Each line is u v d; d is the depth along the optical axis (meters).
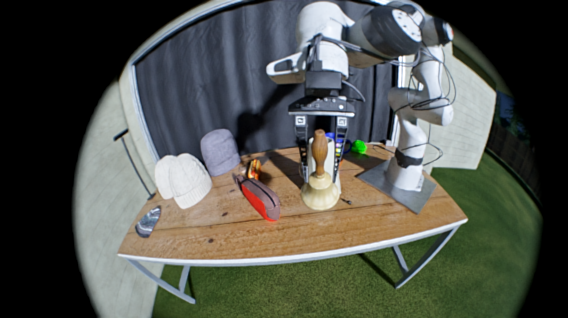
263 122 0.802
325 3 0.089
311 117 0.798
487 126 1.493
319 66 0.136
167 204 0.622
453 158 2.151
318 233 0.449
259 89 0.659
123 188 0.727
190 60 0.408
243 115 0.751
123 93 0.384
